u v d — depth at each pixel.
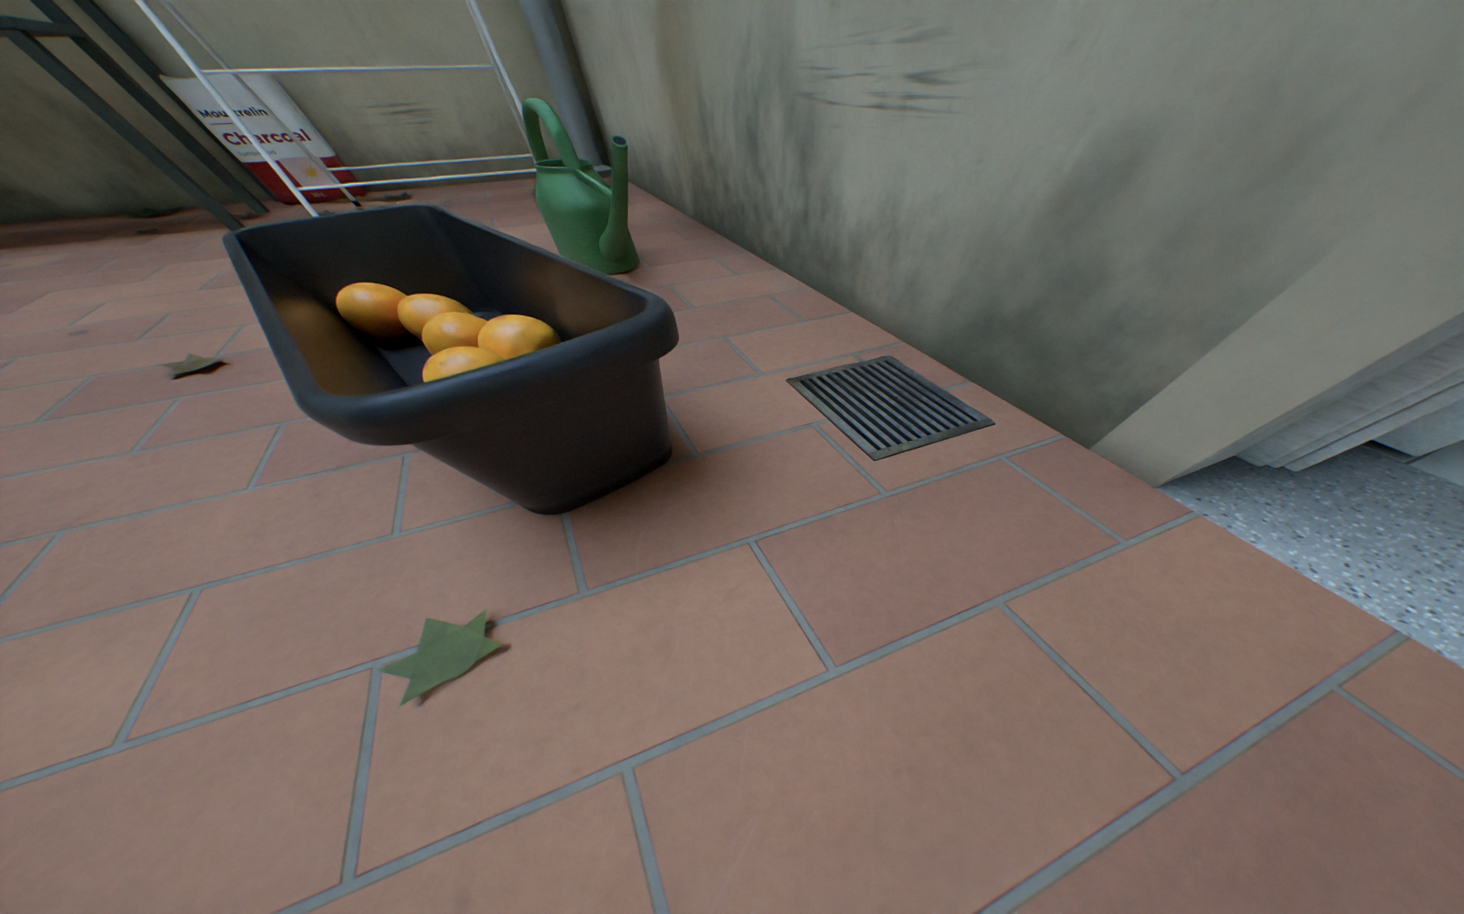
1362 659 0.268
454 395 0.197
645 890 0.198
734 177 0.816
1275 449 0.379
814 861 0.204
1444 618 0.286
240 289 0.805
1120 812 0.216
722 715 0.252
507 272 0.433
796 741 0.241
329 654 0.284
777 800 0.222
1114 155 0.299
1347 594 0.301
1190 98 0.256
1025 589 0.309
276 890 0.201
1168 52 0.255
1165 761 0.231
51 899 0.200
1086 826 0.212
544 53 1.312
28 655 0.288
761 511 0.369
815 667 0.271
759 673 0.269
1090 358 0.378
